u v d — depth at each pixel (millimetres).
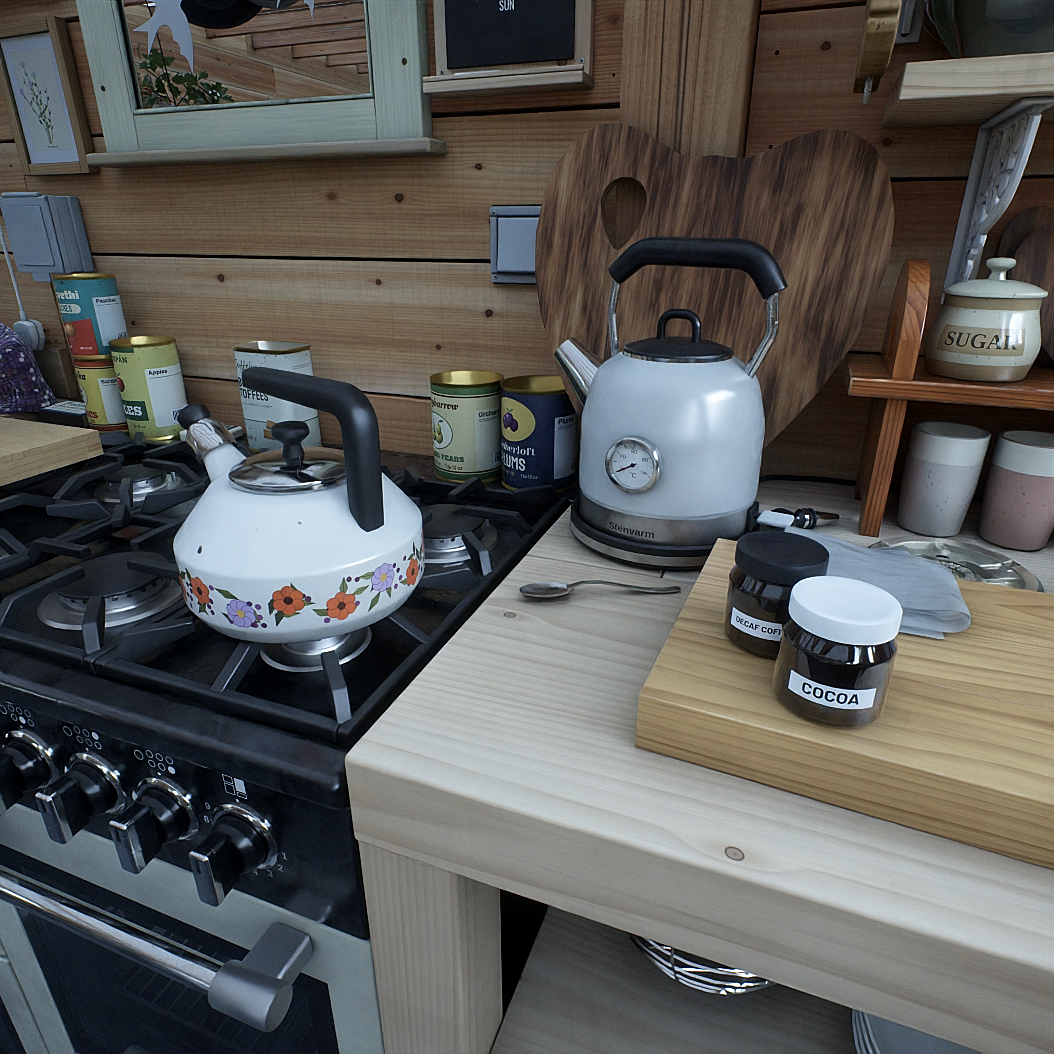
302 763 443
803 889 331
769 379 753
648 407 596
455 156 890
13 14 1048
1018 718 385
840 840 357
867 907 322
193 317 1135
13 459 850
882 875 337
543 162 855
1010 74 532
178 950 514
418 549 570
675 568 631
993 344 613
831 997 345
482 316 954
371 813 423
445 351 993
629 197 785
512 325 943
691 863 347
